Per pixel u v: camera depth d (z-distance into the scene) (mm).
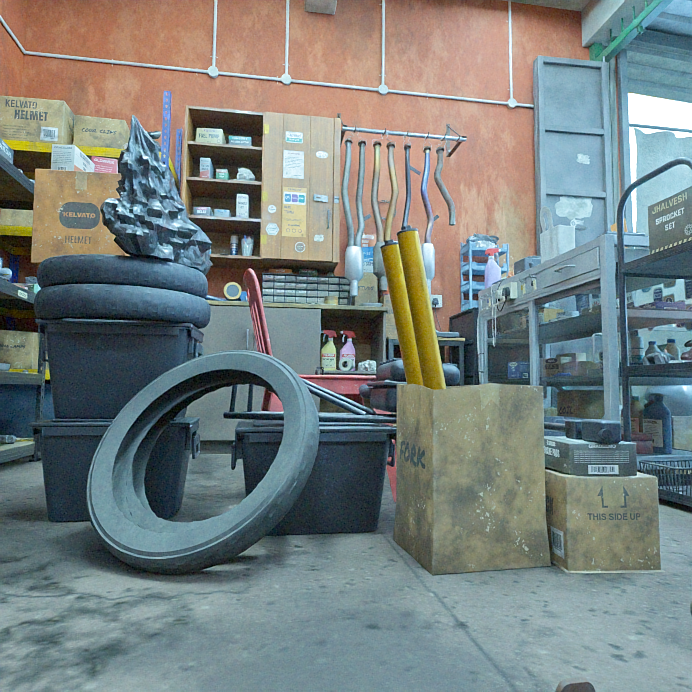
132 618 858
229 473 2342
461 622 856
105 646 765
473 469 1112
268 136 3293
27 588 982
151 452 1499
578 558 1098
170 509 1519
